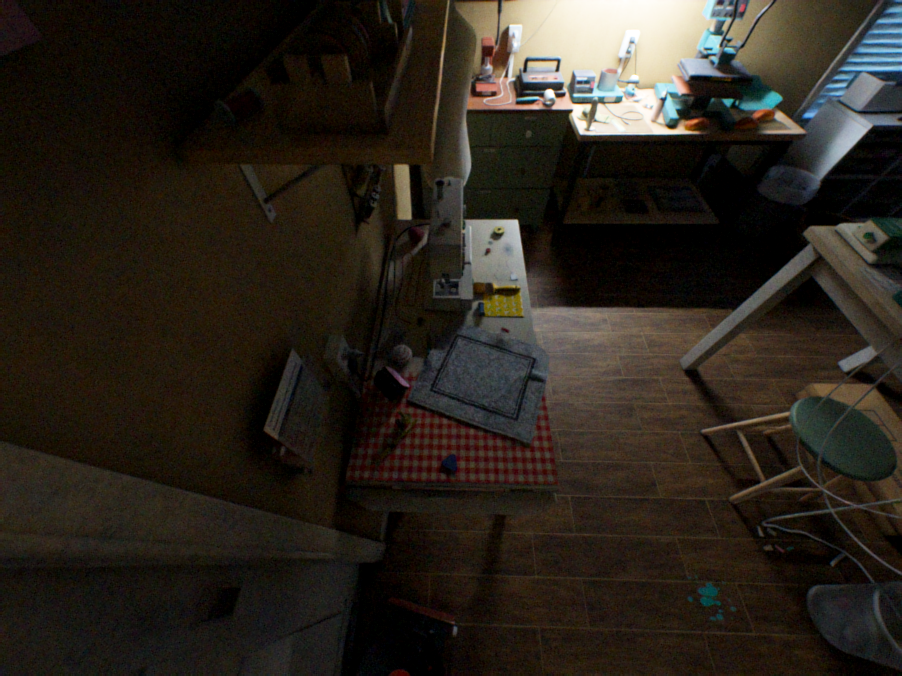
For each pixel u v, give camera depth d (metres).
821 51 1.958
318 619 0.915
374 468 0.867
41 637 0.296
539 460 0.873
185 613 0.454
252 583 0.603
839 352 1.901
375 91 0.408
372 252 1.176
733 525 1.419
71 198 0.262
